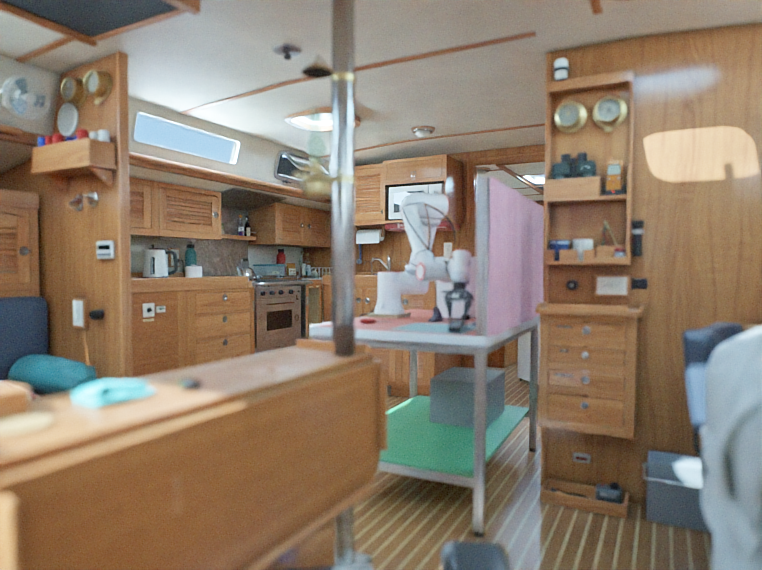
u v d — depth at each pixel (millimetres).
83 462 796
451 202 4186
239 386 1168
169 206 3403
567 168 2267
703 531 2007
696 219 2116
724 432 910
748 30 2014
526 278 2511
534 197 6783
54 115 2531
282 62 2493
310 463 1316
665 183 2163
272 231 4343
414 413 2811
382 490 2384
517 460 2763
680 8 1934
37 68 2410
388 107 3187
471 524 2067
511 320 2222
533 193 6426
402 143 4087
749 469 833
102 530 825
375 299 4165
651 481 2087
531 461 2748
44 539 746
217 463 1038
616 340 2106
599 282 2271
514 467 2665
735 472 903
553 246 2289
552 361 2225
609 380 2123
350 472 1487
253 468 1131
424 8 1970
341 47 1692
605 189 2209
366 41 2260
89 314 2453
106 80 2321
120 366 2362
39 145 2397
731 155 2054
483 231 1918
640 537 1964
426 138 3914
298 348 1729
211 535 1028
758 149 2013
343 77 1692
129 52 2321
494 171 4990
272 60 2469
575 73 2310
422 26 2118
